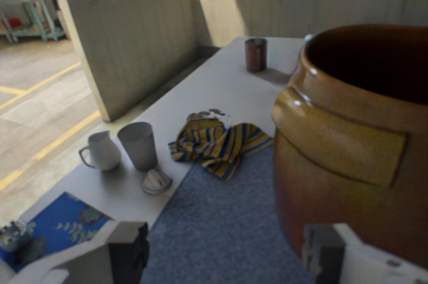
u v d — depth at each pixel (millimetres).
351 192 255
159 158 624
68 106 2549
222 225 458
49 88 2968
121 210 512
